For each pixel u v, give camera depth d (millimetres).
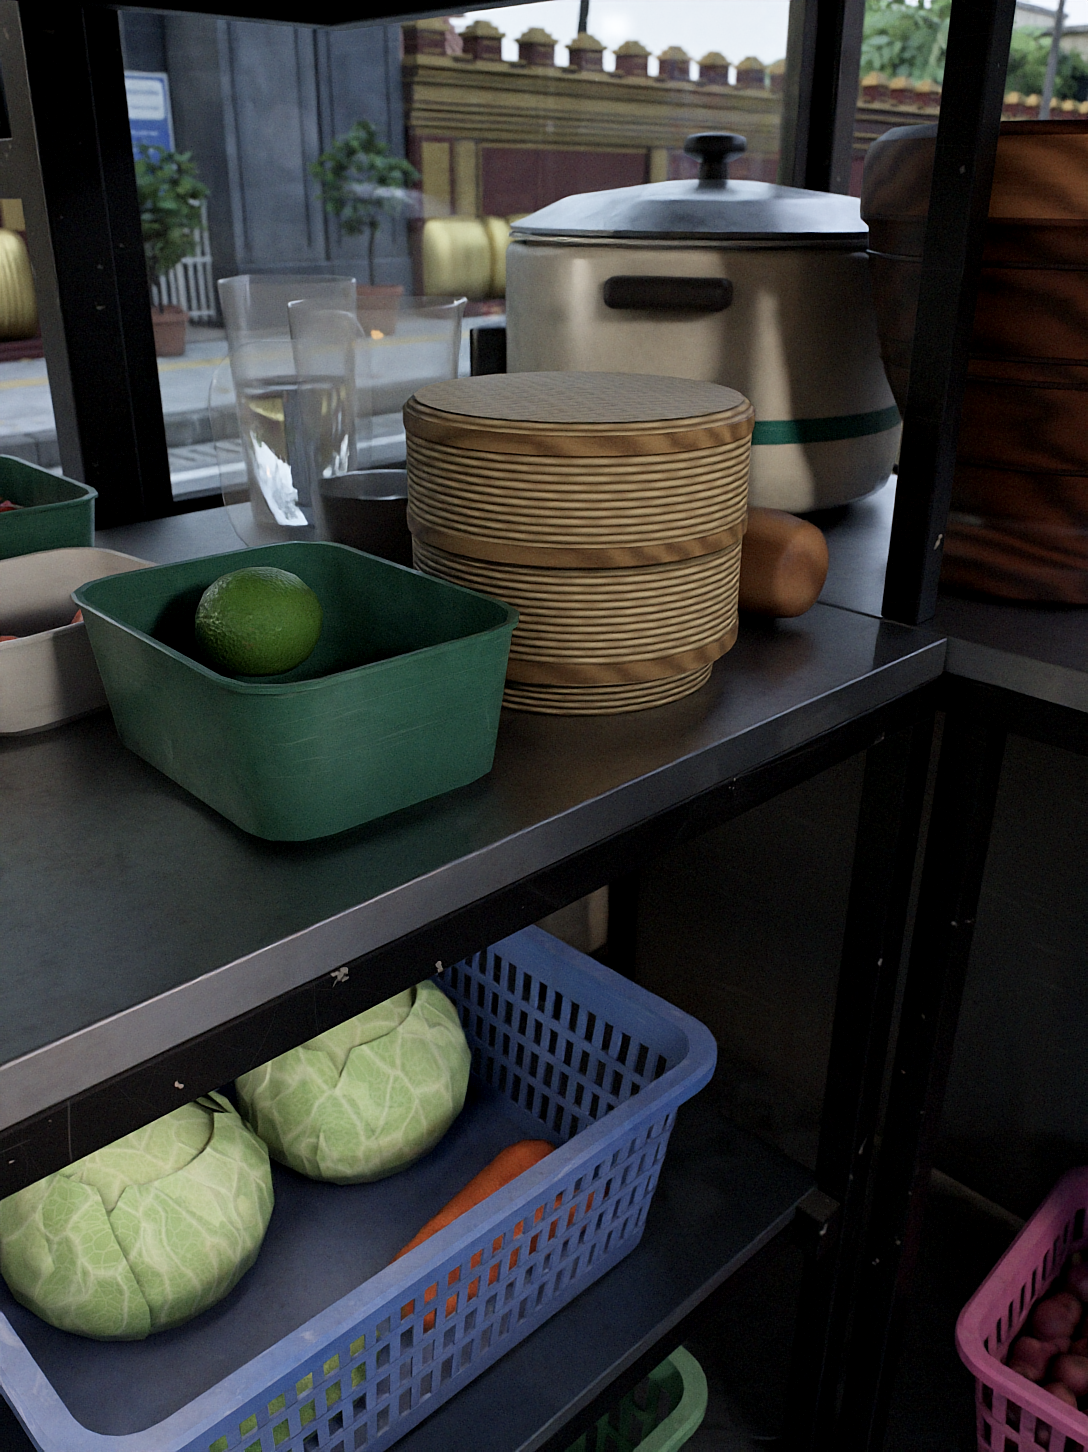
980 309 606
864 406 796
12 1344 494
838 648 607
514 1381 637
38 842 424
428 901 411
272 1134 717
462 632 481
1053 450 631
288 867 410
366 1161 710
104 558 601
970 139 547
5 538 595
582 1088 846
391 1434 596
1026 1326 896
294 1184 758
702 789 507
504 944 786
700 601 518
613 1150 609
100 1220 603
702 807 510
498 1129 803
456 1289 581
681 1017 693
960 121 548
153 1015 345
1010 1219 1089
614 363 771
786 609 619
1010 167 566
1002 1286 840
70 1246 599
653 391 535
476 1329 613
